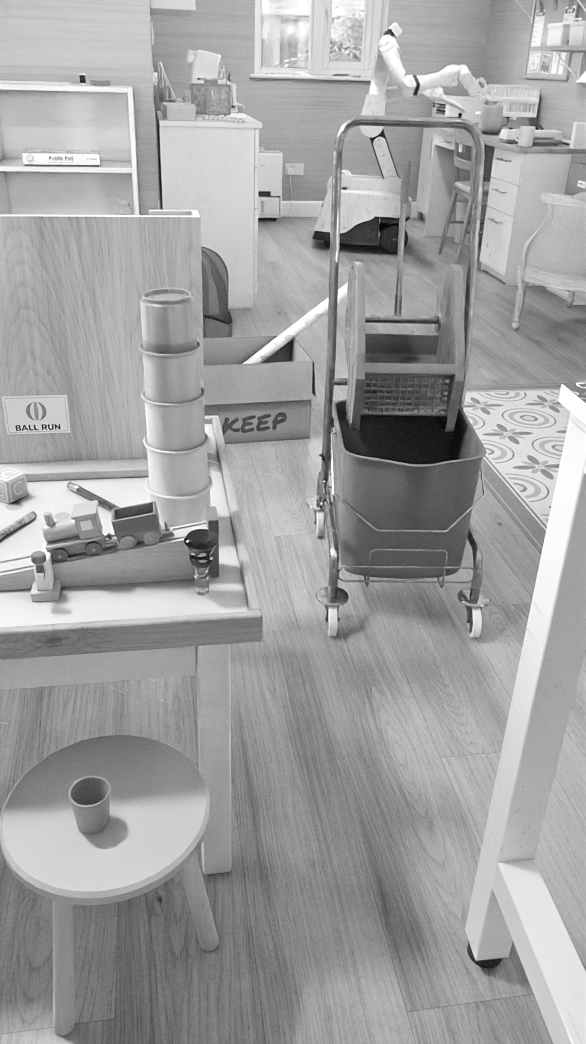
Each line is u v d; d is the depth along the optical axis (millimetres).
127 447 1398
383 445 2041
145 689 1674
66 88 3359
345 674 1733
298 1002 1126
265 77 6307
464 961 1184
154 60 6171
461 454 1918
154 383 1101
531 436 2885
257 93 6381
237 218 4055
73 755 1124
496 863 1069
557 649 906
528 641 943
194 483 1172
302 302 4410
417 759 1527
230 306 4255
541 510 2402
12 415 1341
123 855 986
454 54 6462
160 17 6048
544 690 932
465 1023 1107
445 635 1862
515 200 4663
